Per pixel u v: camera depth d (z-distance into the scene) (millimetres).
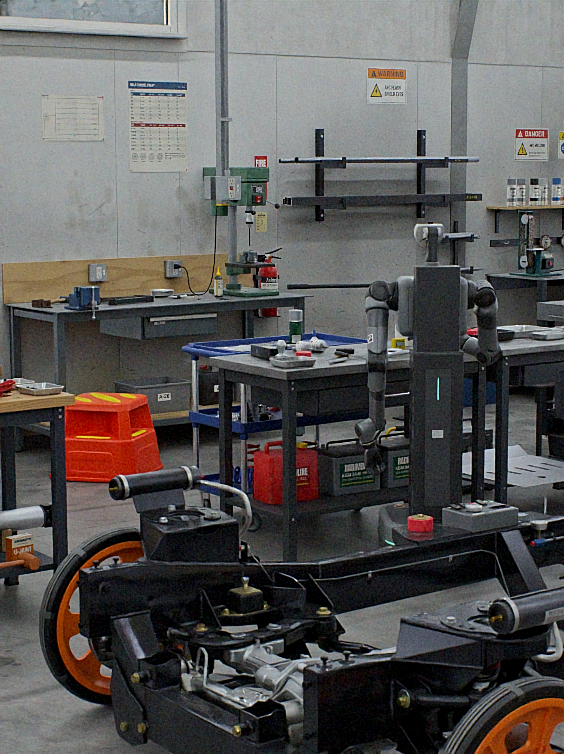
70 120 9495
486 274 11610
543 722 3561
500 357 7393
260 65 10258
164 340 10054
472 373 7754
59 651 4895
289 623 4742
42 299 9181
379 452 7350
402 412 10910
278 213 10469
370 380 6533
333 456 7137
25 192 9374
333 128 10660
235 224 9964
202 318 9474
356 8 10665
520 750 3536
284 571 4916
